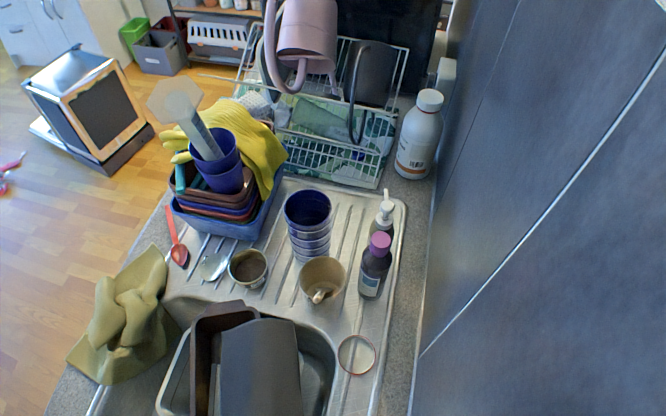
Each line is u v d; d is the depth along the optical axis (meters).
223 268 0.686
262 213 0.699
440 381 0.426
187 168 0.670
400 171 0.855
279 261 0.716
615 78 0.178
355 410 0.561
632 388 0.124
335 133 0.939
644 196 0.143
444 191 0.700
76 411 0.531
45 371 1.341
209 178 0.572
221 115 0.629
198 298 0.666
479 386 0.294
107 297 0.591
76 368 0.569
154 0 2.619
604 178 0.177
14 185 1.926
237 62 2.518
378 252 0.535
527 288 0.247
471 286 0.386
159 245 0.729
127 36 2.472
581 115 0.213
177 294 0.666
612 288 0.154
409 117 0.749
